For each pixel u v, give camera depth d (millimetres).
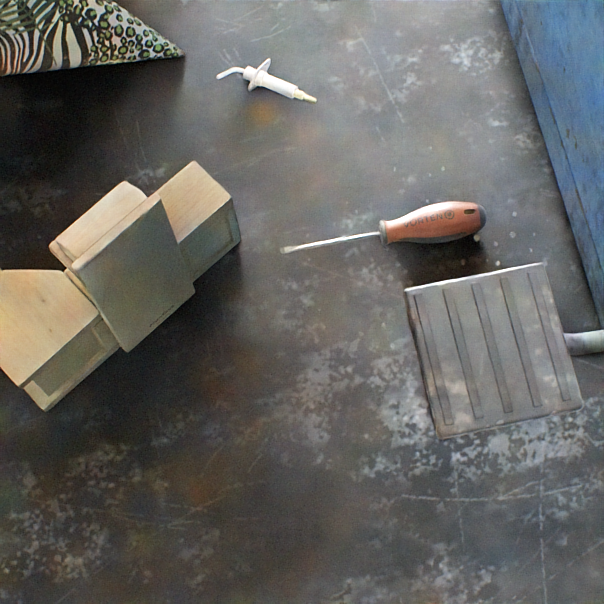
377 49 840
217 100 829
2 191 809
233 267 783
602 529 712
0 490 732
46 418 749
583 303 766
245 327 767
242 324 768
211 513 724
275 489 728
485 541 712
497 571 705
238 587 707
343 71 835
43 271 710
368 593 703
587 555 707
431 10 851
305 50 842
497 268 776
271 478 730
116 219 632
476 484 725
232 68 824
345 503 723
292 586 706
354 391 749
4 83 841
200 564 712
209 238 750
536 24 741
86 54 805
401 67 834
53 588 709
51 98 835
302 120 821
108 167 813
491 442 734
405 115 820
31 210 803
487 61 834
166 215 657
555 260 777
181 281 743
